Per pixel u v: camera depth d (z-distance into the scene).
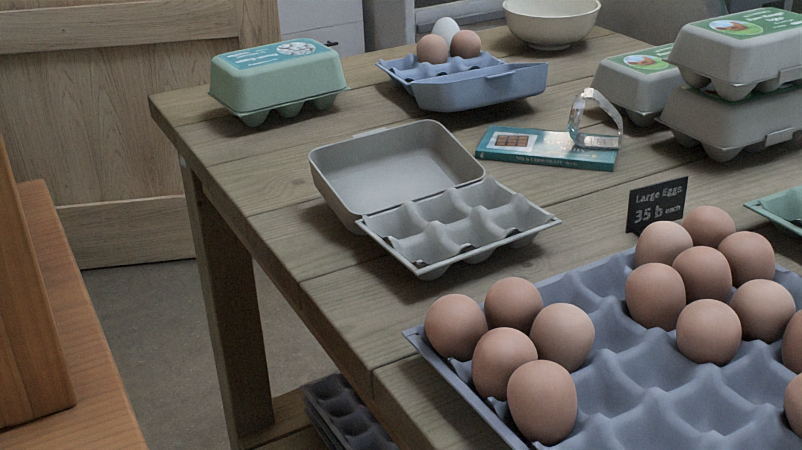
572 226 0.817
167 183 2.247
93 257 2.304
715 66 0.873
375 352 0.654
